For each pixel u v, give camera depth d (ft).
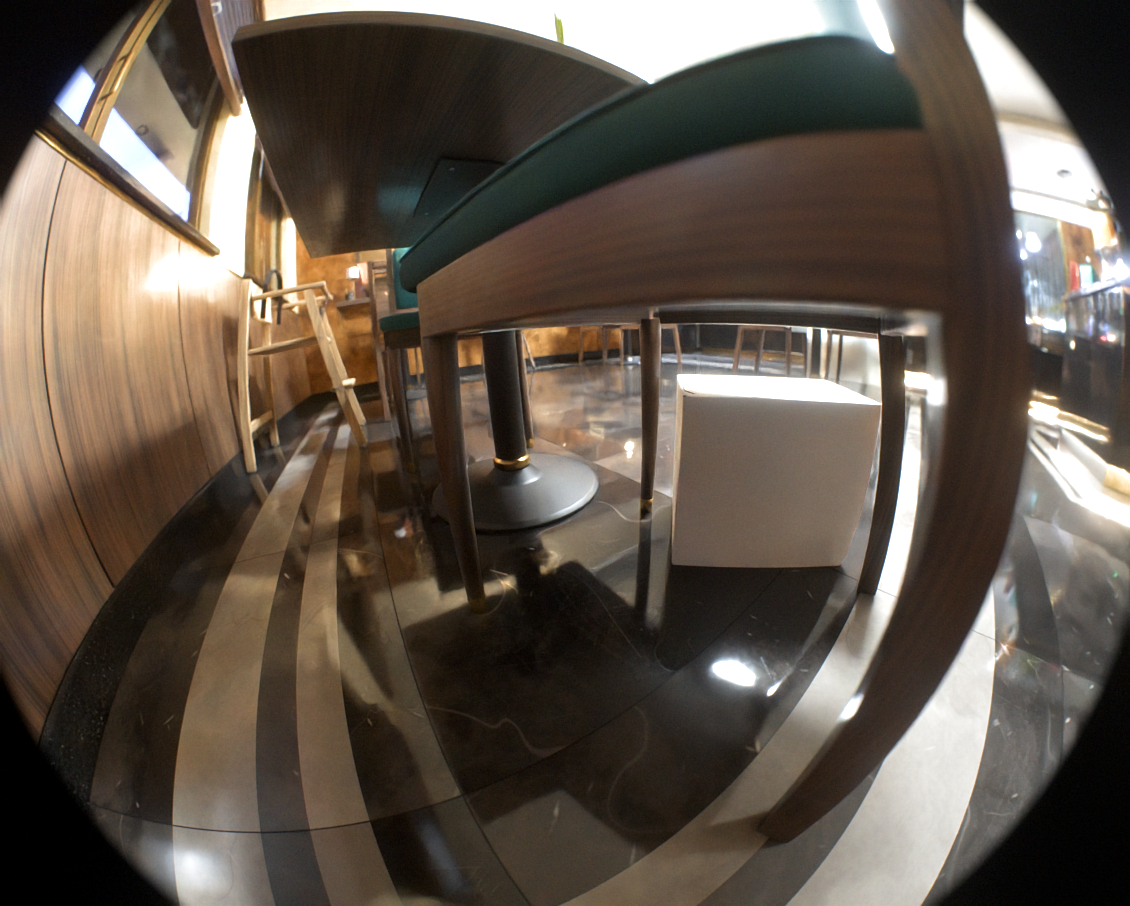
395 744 0.769
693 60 4.498
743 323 1.440
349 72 0.588
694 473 1.498
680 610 1.363
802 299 0.249
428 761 0.727
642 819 0.525
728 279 0.299
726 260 0.294
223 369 3.003
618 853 0.427
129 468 1.079
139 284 1.114
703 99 0.218
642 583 1.577
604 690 1.018
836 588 1.231
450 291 0.772
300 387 7.841
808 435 1.268
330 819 0.421
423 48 0.588
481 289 0.660
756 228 0.257
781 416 1.290
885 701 0.219
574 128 0.359
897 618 0.236
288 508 2.497
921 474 2.016
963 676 0.434
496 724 0.895
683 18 3.068
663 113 0.257
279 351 4.056
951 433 0.174
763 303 0.287
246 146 2.642
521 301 0.569
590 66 0.803
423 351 1.066
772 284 0.266
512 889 0.323
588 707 0.953
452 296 0.769
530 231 0.503
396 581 1.663
